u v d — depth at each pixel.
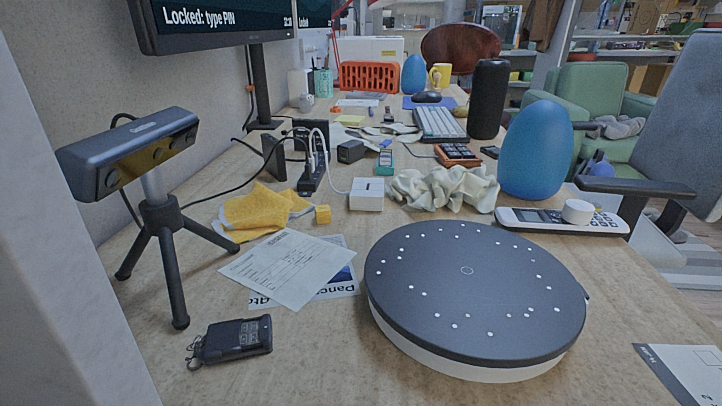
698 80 0.937
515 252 0.357
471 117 0.815
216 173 0.650
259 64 0.868
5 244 0.068
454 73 1.756
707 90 0.900
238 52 0.868
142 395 0.109
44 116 0.386
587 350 0.292
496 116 0.792
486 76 0.757
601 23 3.379
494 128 0.806
